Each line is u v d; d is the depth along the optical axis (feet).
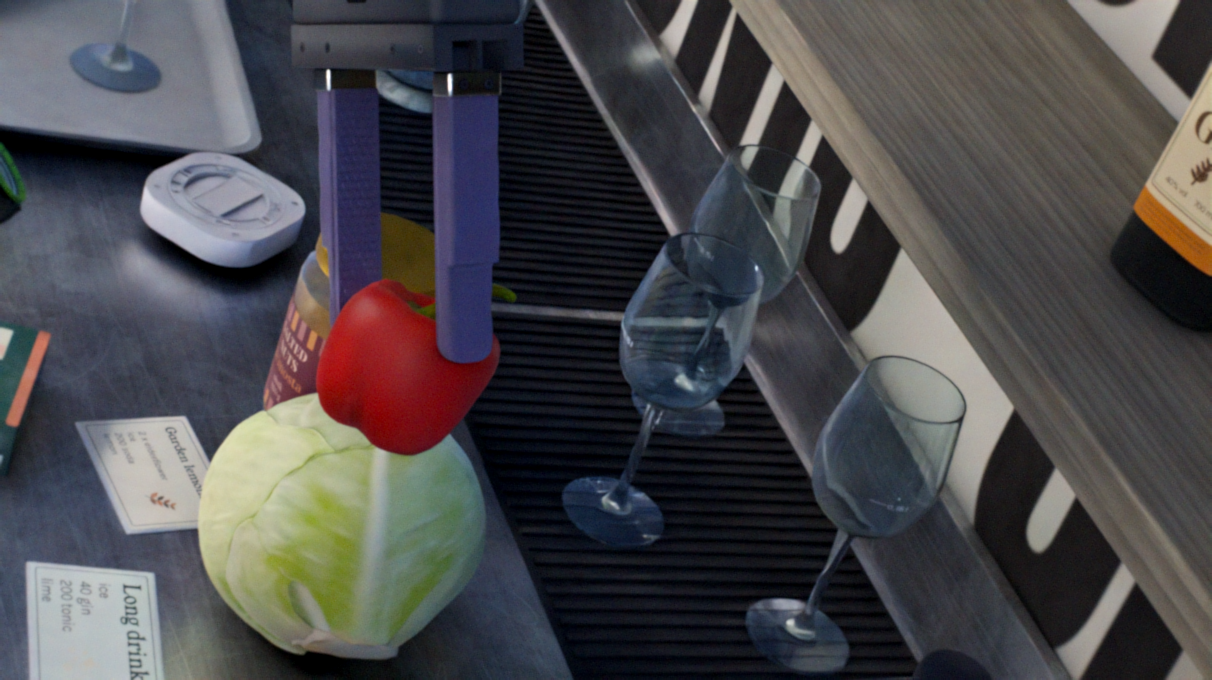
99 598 4.375
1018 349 3.569
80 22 6.111
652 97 6.423
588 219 6.132
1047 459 4.783
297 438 4.201
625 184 6.349
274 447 4.205
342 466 4.163
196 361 5.090
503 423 5.240
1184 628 3.184
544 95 6.608
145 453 4.764
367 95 3.638
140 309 5.181
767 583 5.076
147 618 4.372
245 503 4.184
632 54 6.554
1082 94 4.431
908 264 5.298
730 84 6.119
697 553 5.083
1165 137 4.390
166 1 6.354
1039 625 4.770
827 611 5.055
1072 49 4.602
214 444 4.875
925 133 4.062
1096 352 3.608
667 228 6.242
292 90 6.203
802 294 5.623
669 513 5.179
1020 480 4.861
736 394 5.667
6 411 4.537
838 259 5.573
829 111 4.121
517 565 4.868
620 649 4.728
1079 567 4.665
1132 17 4.629
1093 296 3.759
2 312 5.012
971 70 4.355
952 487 5.082
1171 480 3.363
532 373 5.440
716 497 5.270
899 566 5.166
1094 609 4.613
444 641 4.601
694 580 4.995
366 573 4.163
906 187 3.881
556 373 5.491
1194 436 3.490
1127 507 3.310
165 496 4.674
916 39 4.392
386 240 4.863
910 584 5.122
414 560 4.200
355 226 3.650
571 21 6.943
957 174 3.969
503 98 6.513
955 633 4.956
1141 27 4.602
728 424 5.534
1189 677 4.347
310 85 6.256
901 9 4.489
